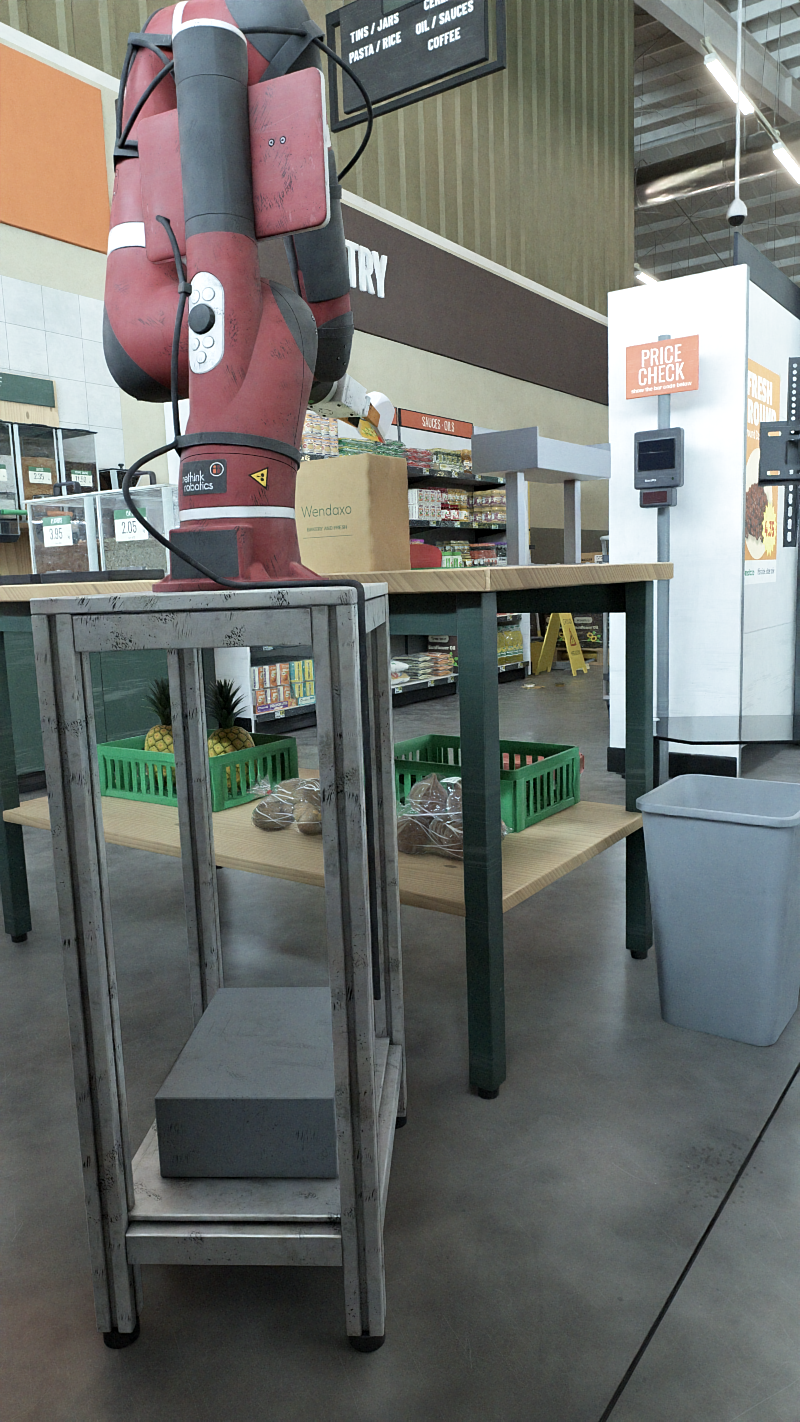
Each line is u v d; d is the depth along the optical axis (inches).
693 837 64.69
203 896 55.48
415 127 264.85
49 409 173.56
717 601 136.11
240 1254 40.39
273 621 36.31
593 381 359.42
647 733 77.28
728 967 65.20
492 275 295.83
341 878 37.87
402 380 262.56
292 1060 45.92
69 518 85.25
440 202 276.43
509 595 83.24
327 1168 43.06
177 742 54.19
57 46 174.24
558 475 65.75
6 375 165.90
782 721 100.66
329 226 52.38
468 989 59.21
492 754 56.79
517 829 73.35
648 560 141.09
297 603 36.07
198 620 36.46
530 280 318.80
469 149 287.69
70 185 174.05
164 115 44.02
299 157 41.29
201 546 42.27
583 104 346.92
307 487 64.25
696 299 131.99
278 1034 48.58
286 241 53.11
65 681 37.03
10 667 147.75
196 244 41.66
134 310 46.58
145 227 45.40
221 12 47.07
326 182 41.28
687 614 138.86
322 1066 45.25
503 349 303.82
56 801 37.78
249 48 47.29
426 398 272.46
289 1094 42.90
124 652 165.25
